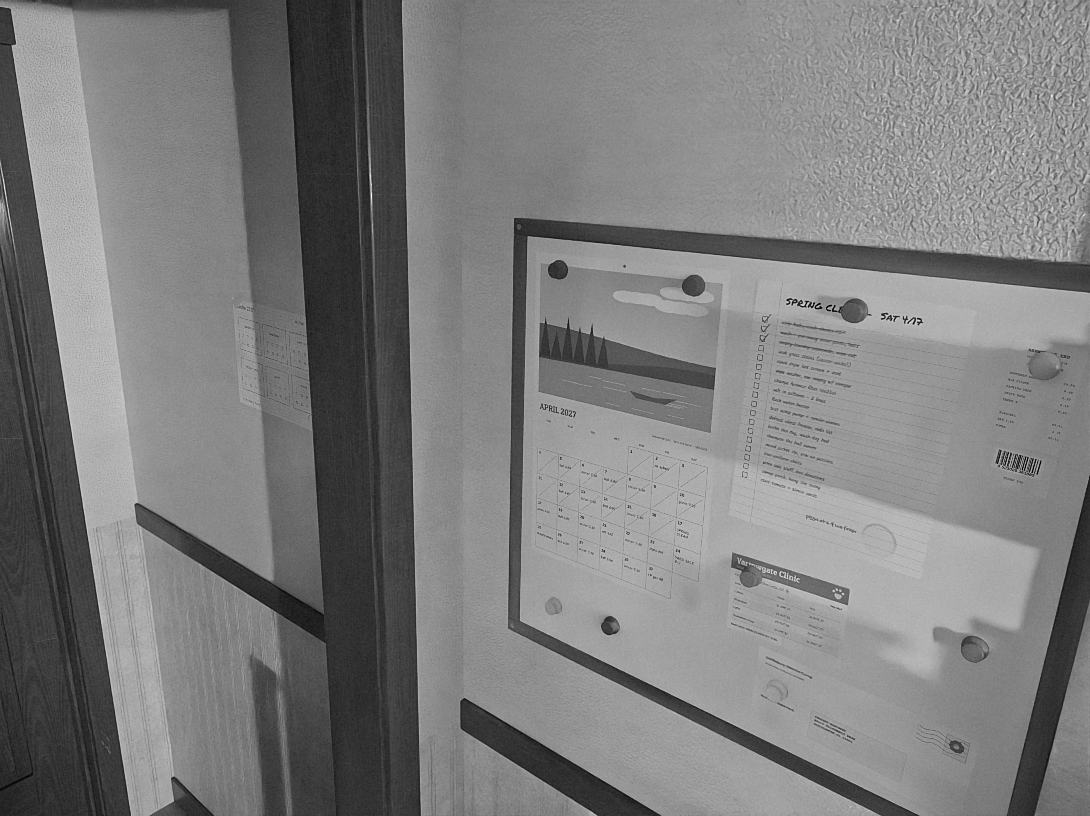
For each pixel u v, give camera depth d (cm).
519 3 99.8
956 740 83.0
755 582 92.8
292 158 136.1
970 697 81.3
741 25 82.7
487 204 110.2
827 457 85.5
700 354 92.7
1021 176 69.9
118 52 166.4
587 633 113.9
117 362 198.4
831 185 80.3
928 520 80.1
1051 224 69.3
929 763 85.4
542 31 98.5
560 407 108.0
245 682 191.2
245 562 178.2
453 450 122.5
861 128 77.4
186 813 232.2
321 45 97.9
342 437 112.7
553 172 101.9
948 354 75.7
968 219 73.2
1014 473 74.3
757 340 87.8
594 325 101.5
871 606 86.0
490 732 132.7
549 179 102.5
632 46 91.1
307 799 183.4
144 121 165.5
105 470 201.7
